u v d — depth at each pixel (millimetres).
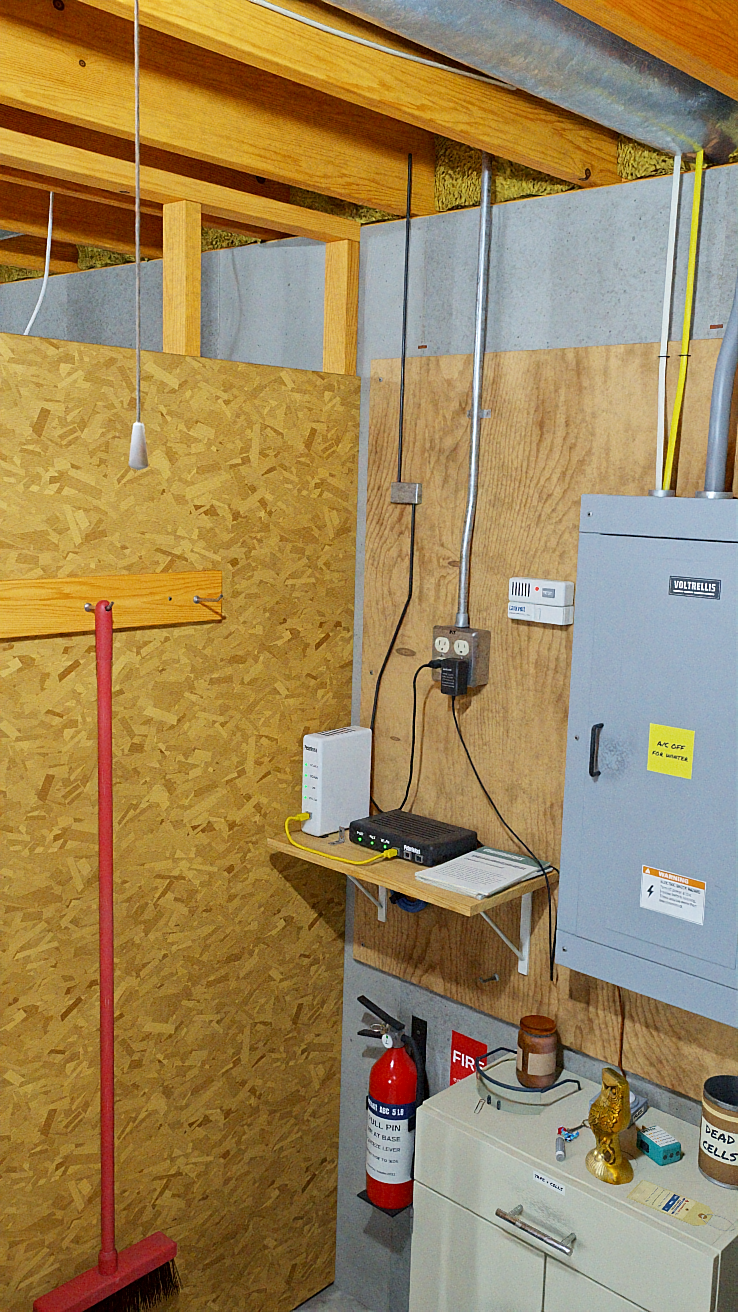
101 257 3012
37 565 1910
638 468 1974
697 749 1812
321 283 2453
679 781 1838
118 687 2057
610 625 1898
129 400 1999
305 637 2378
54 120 2141
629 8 1298
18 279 3279
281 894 2422
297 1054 2520
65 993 2058
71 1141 2109
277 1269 2561
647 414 1954
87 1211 2157
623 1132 2006
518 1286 1946
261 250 2565
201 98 1879
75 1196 2132
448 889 2031
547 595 2071
